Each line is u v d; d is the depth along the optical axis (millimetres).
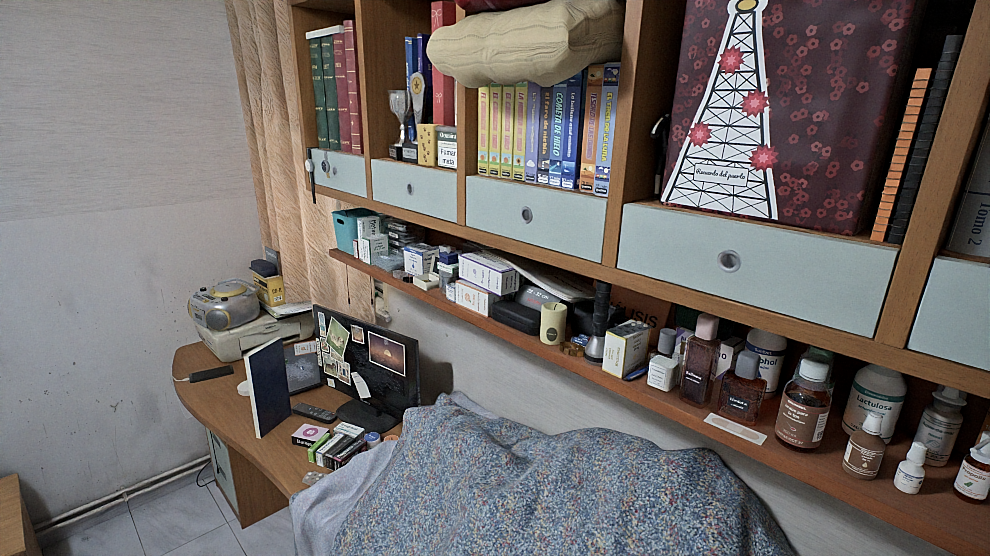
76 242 1954
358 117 1369
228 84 2172
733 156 679
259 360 1595
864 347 590
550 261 917
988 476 632
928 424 709
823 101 598
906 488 661
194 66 2073
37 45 1750
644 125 773
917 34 567
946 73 519
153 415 2296
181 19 2005
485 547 1040
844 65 575
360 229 1526
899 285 555
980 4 468
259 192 2205
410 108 1242
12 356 1909
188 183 2161
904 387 727
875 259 566
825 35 580
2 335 1875
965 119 491
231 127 2221
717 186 706
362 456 1416
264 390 1633
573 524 1008
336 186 1459
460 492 1155
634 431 1200
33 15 1726
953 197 521
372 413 1754
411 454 1310
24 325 1910
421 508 1201
